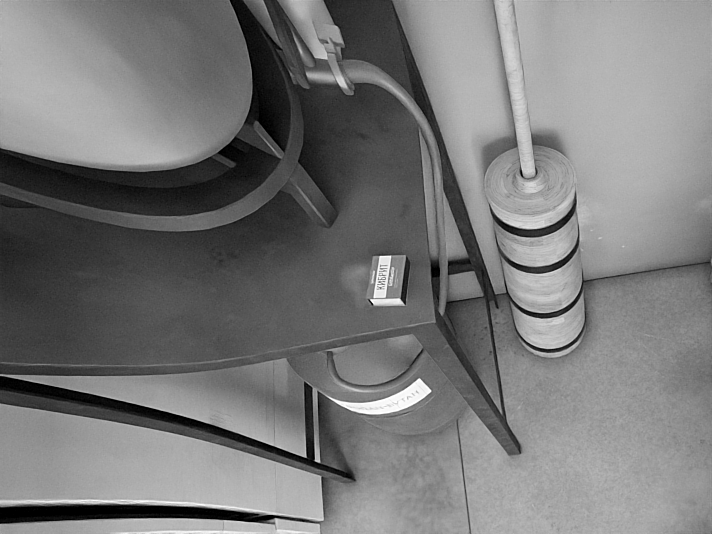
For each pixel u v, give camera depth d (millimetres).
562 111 762
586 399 1208
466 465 1168
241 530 807
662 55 708
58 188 422
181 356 482
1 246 501
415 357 820
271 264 508
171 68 381
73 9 359
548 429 1190
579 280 1001
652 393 1212
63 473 609
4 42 358
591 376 1222
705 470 1166
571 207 779
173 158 396
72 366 480
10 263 498
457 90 700
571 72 703
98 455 633
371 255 509
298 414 1061
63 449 613
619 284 1282
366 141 545
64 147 387
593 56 689
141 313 492
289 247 513
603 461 1171
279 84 454
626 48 689
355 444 1180
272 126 446
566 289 968
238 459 827
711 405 1205
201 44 392
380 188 530
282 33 464
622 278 1286
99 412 582
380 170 536
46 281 495
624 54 696
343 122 550
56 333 484
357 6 578
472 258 1081
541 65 687
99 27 364
